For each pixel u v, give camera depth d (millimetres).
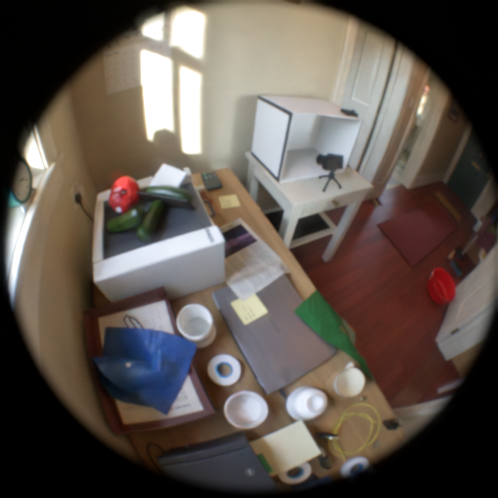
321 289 1566
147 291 512
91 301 596
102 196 603
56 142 453
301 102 939
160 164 1062
